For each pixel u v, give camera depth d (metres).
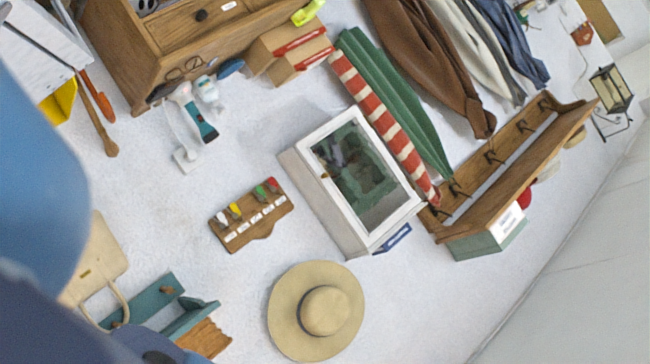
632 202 2.639
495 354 2.248
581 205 2.926
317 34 2.092
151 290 1.769
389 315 2.191
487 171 2.594
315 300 1.911
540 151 2.568
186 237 1.898
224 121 2.074
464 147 2.601
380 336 2.147
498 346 2.293
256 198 2.033
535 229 2.699
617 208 2.706
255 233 1.997
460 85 2.470
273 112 2.180
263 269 2.000
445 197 2.433
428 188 2.318
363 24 2.510
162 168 1.918
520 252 2.609
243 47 1.986
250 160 2.085
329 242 2.151
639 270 2.045
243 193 2.038
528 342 2.159
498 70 2.634
